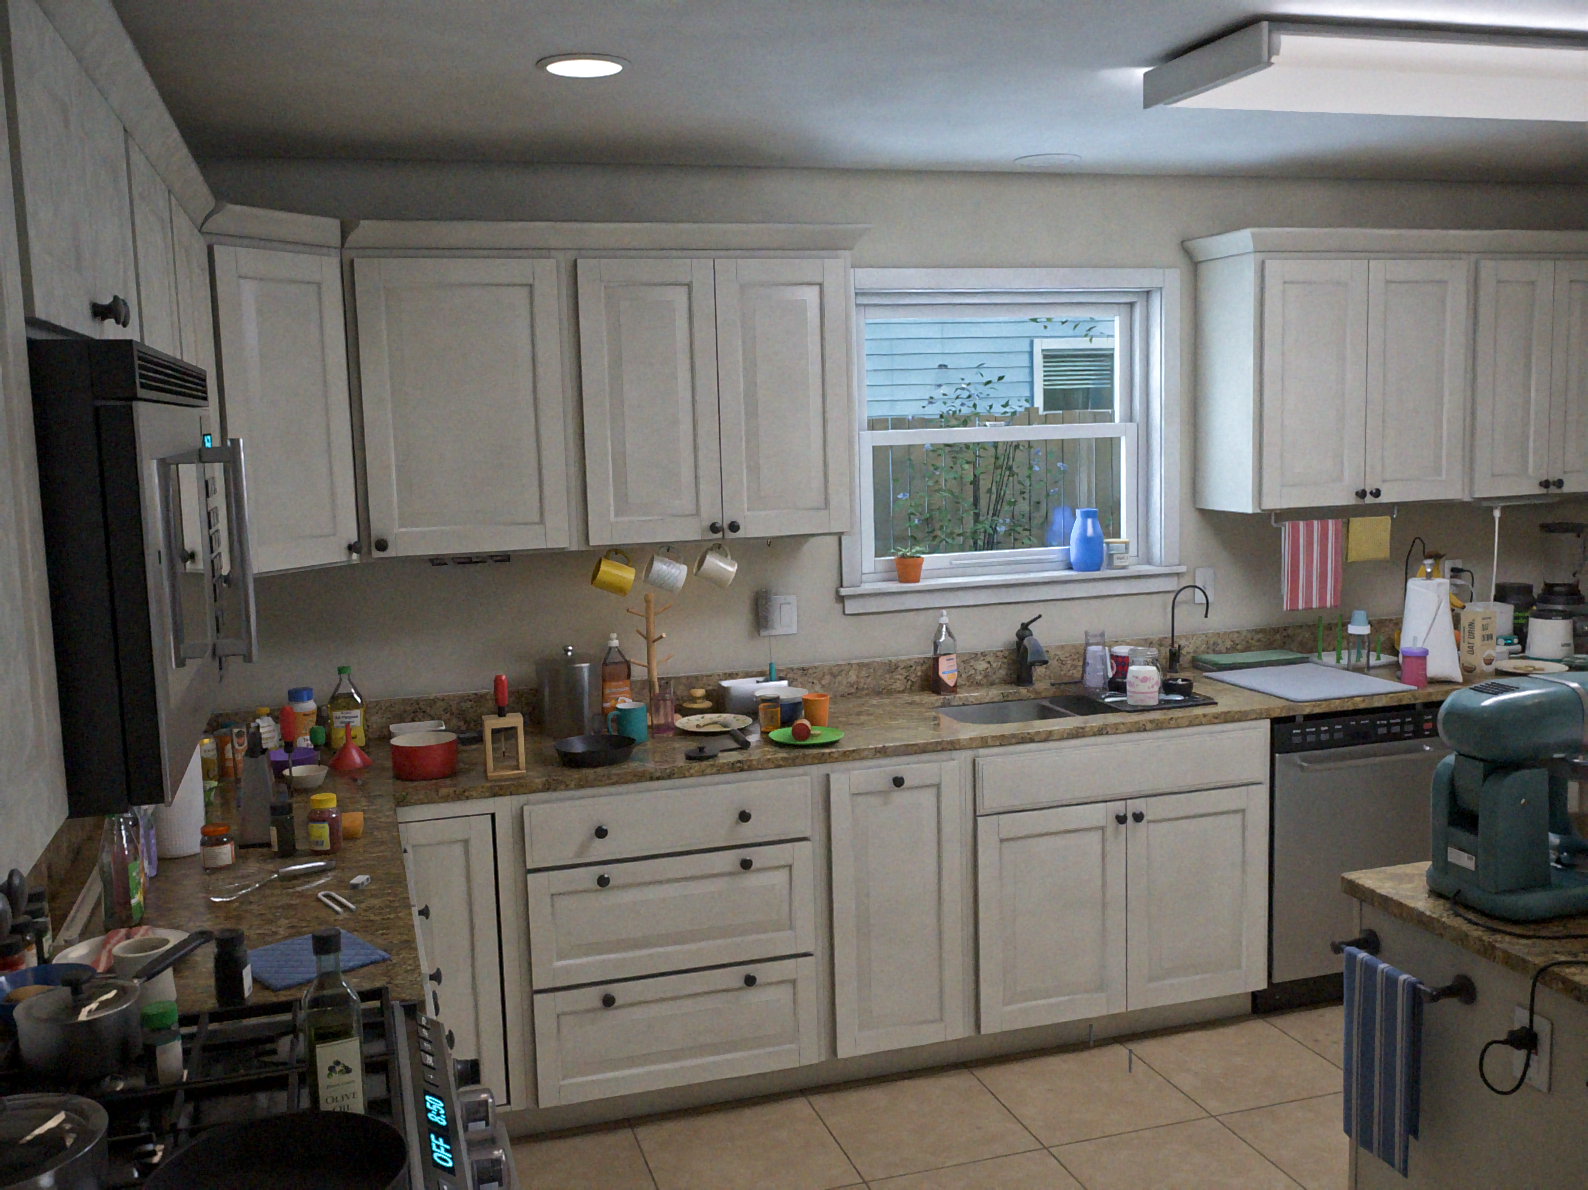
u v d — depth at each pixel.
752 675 4.236
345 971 2.272
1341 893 4.140
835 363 3.885
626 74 2.939
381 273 3.530
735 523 3.823
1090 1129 3.565
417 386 3.582
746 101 3.227
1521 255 4.511
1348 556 4.478
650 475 3.774
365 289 3.523
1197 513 4.630
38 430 1.248
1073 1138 3.524
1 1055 1.924
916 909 3.760
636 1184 3.372
